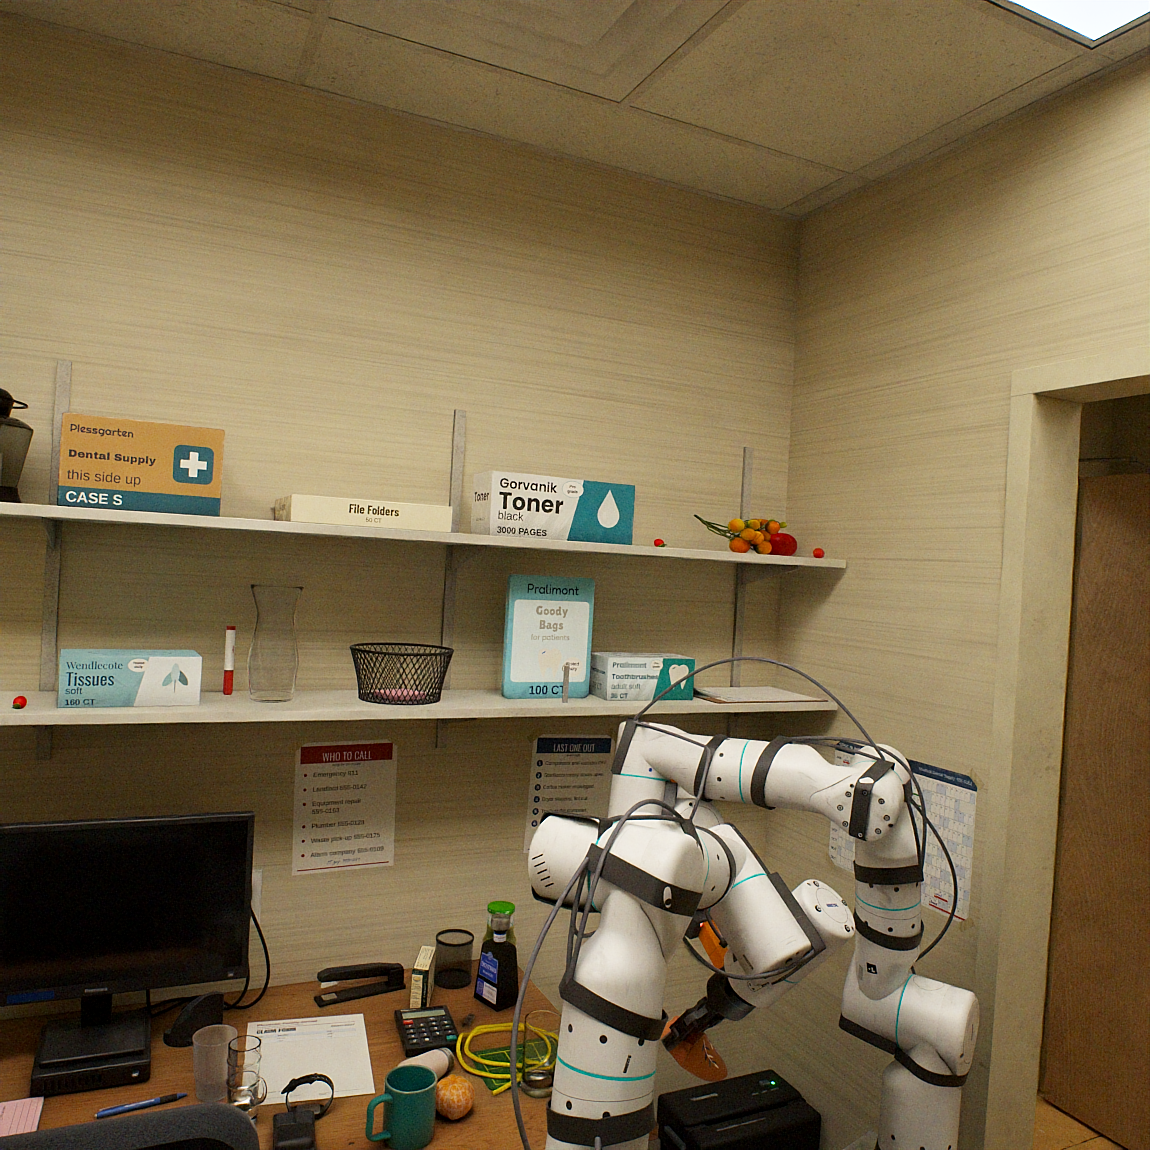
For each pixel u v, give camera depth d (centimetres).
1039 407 174.2
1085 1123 279.0
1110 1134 269.4
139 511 154.4
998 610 179.5
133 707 158.0
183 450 157.3
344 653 193.7
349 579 193.7
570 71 175.4
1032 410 173.4
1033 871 177.2
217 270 180.8
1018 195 179.5
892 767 143.5
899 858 143.7
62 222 169.0
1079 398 175.1
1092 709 283.4
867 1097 203.9
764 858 242.0
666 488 226.1
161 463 155.7
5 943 148.7
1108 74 162.6
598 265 216.5
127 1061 150.5
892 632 205.0
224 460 182.5
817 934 125.5
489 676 207.7
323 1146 137.8
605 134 199.6
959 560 188.9
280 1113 141.0
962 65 164.0
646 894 92.8
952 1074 143.7
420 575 200.3
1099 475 293.7
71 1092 146.8
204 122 178.9
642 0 154.3
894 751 150.1
